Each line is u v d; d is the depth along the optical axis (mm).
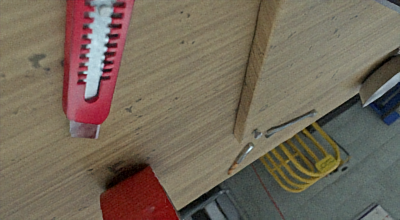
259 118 301
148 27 136
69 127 161
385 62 536
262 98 256
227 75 221
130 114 186
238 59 211
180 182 390
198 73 194
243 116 286
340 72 345
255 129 327
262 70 209
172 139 258
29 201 200
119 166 239
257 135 324
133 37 135
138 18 128
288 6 159
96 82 137
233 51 198
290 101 318
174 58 166
